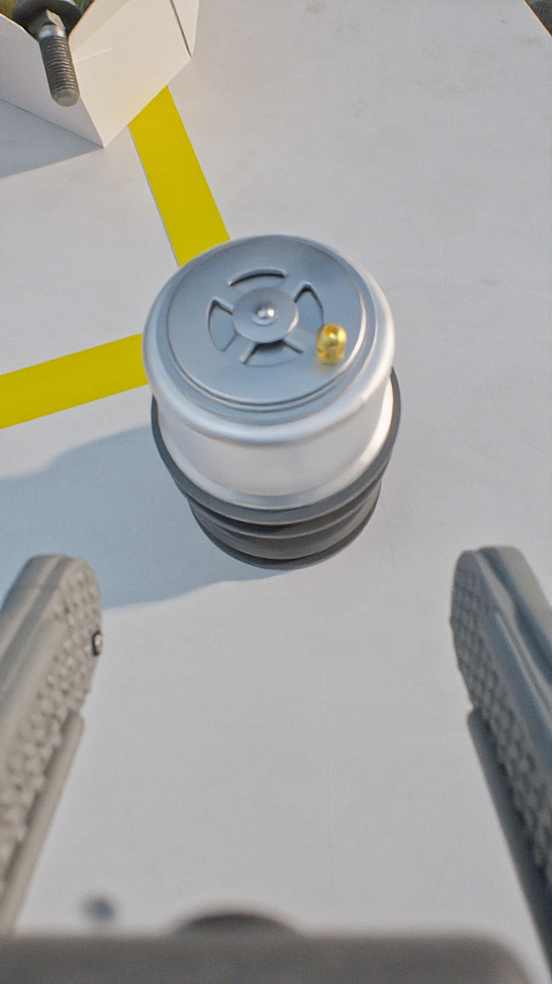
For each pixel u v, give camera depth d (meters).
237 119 0.371
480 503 0.274
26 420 0.304
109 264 0.337
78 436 0.299
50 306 0.329
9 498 0.289
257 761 0.242
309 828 0.232
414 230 0.332
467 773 0.236
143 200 0.352
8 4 0.325
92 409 0.304
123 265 0.336
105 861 0.232
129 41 0.334
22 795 0.094
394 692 0.248
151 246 0.340
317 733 0.244
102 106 0.344
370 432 0.198
